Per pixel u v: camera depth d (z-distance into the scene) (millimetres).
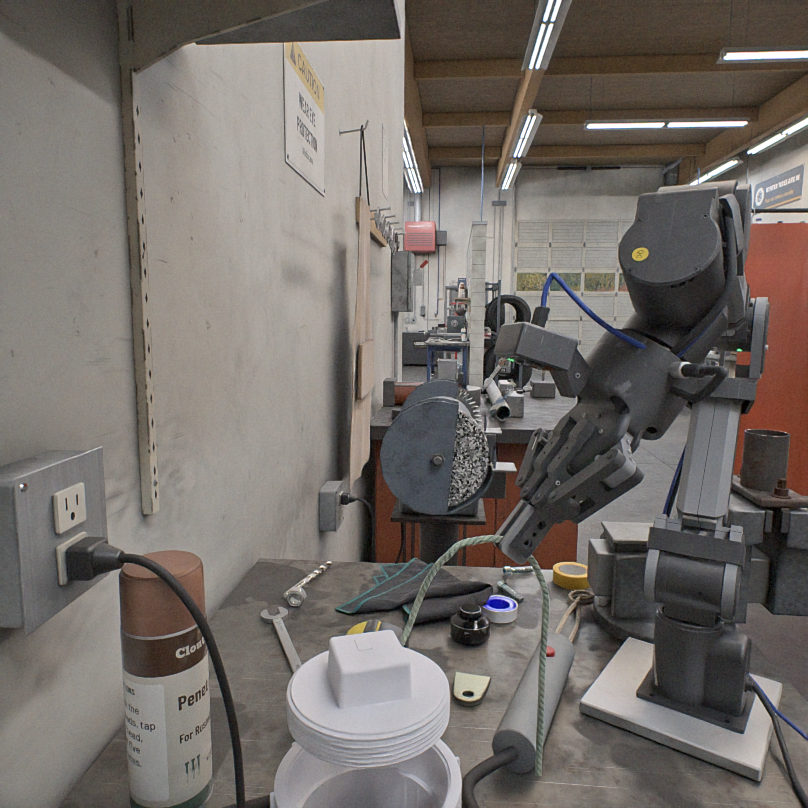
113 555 462
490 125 11556
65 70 524
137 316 639
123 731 609
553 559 2166
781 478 757
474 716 636
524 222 15776
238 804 495
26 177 479
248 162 984
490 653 755
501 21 7988
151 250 678
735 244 405
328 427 1653
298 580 958
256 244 1031
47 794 519
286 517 1251
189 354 780
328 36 722
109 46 589
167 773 489
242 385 977
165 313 713
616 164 15432
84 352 559
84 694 569
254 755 577
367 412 1970
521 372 9537
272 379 1137
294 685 422
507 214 15811
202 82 803
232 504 943
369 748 373
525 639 788
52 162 510
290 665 717
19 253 473
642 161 15117
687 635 619
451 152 13961
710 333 430
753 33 8269
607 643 780
